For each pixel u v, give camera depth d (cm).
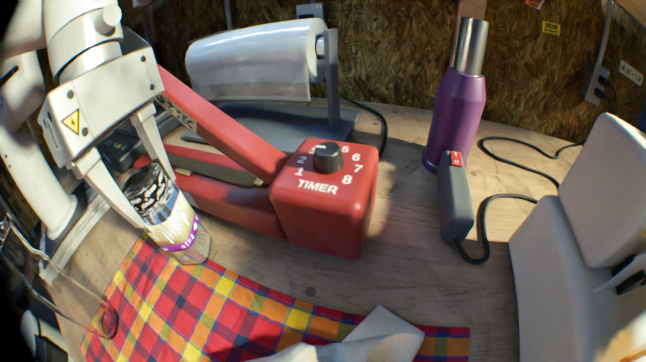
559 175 32.7
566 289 9.5
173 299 15.3
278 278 19.9
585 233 10.0
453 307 17.4
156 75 12.9
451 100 25.7
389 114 49.3
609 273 8.0
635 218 5.3
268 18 48.3
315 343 14.9
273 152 20.7
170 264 18.6
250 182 23.5
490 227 24.8
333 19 46.4
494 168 34.4
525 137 44.0
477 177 32.6
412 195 29.7
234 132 19.3
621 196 6.9
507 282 18.5
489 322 15.4
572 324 7.2
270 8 46.3
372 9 43.1
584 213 10.6
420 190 30.5
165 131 41.1
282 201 16.8
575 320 7.1
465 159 31.6
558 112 44.3
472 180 32.0
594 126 10.3
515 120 50.7
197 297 16.4
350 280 20.3
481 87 24.1
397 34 45.8
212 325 14.4
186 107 17.3
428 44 45.6
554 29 31.7
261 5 45.9
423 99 55.1
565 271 10.4
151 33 52.1
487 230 24.5
